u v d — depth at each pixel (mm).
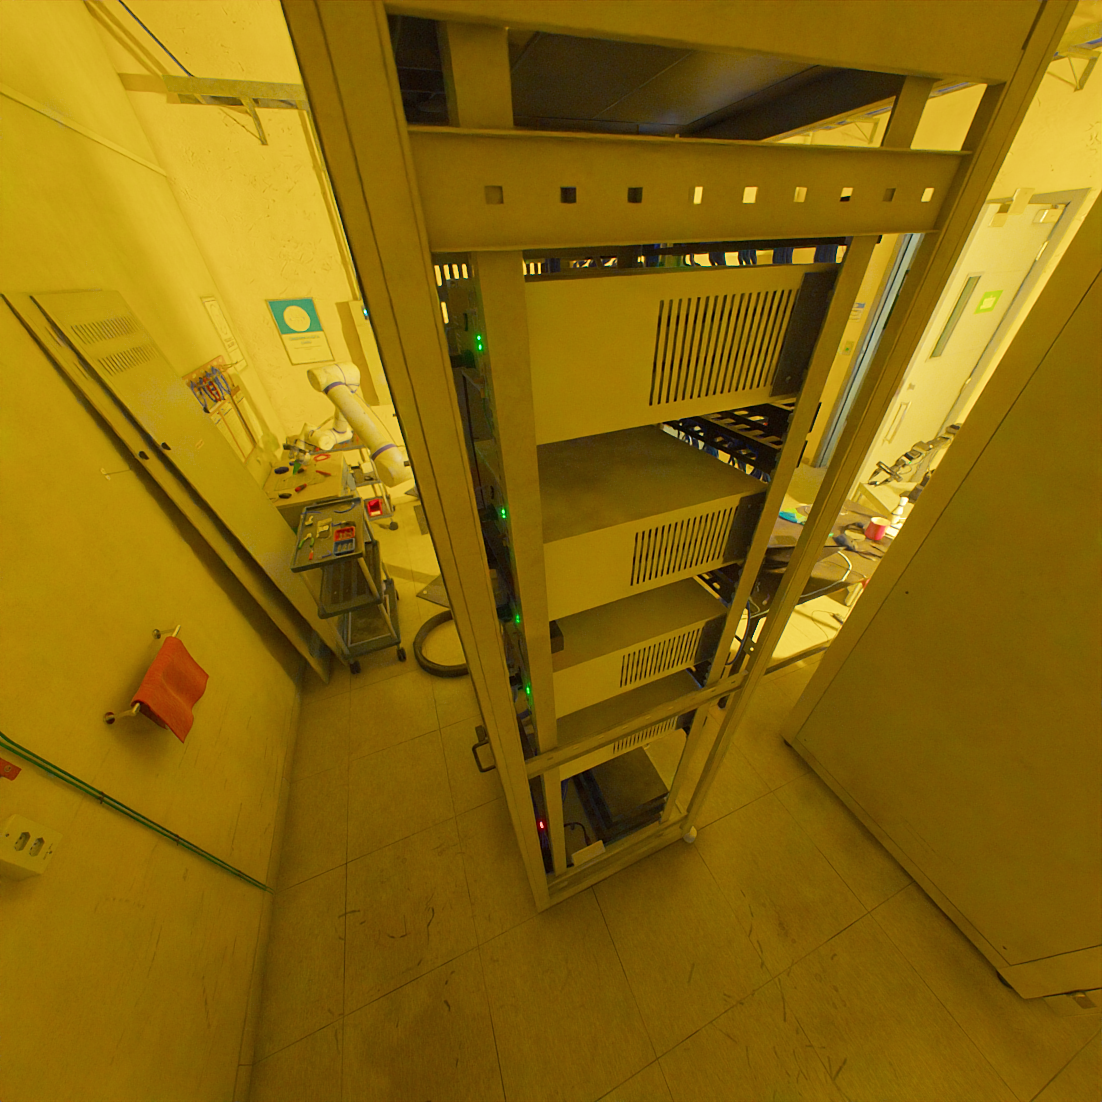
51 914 823
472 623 509
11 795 812
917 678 1265
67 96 1657
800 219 385
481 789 1822
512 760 747
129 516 1347
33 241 1266
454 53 249
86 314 1371
